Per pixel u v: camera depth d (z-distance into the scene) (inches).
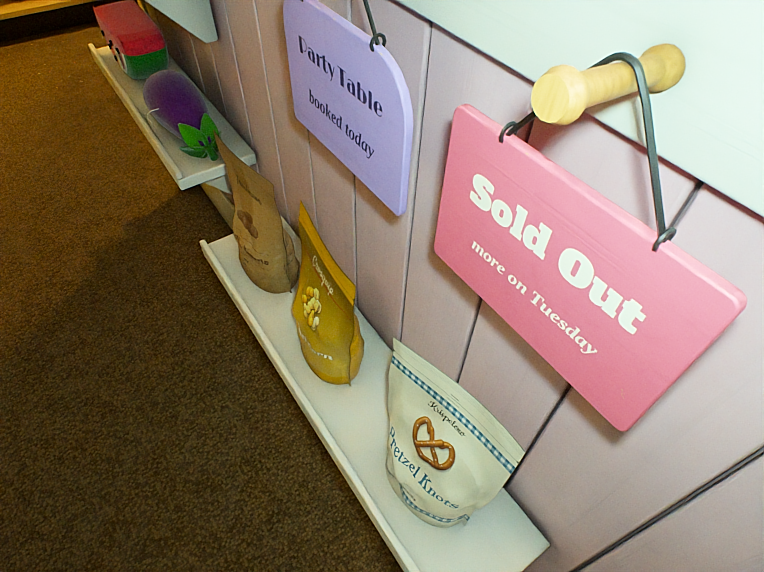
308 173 25.30
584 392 11.10
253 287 28.03
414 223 18.42
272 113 26.09
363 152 14.97
